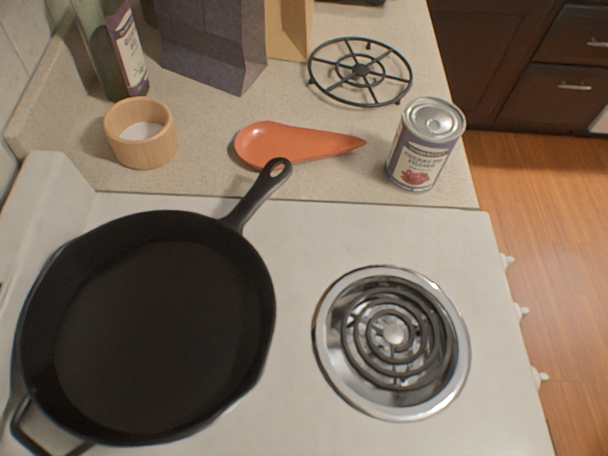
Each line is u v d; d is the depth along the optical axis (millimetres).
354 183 661
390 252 601
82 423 423
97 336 489
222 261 552
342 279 570
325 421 478
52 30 631
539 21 1505
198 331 502
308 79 780
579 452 1344
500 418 496
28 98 562
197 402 461
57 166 531
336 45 840
